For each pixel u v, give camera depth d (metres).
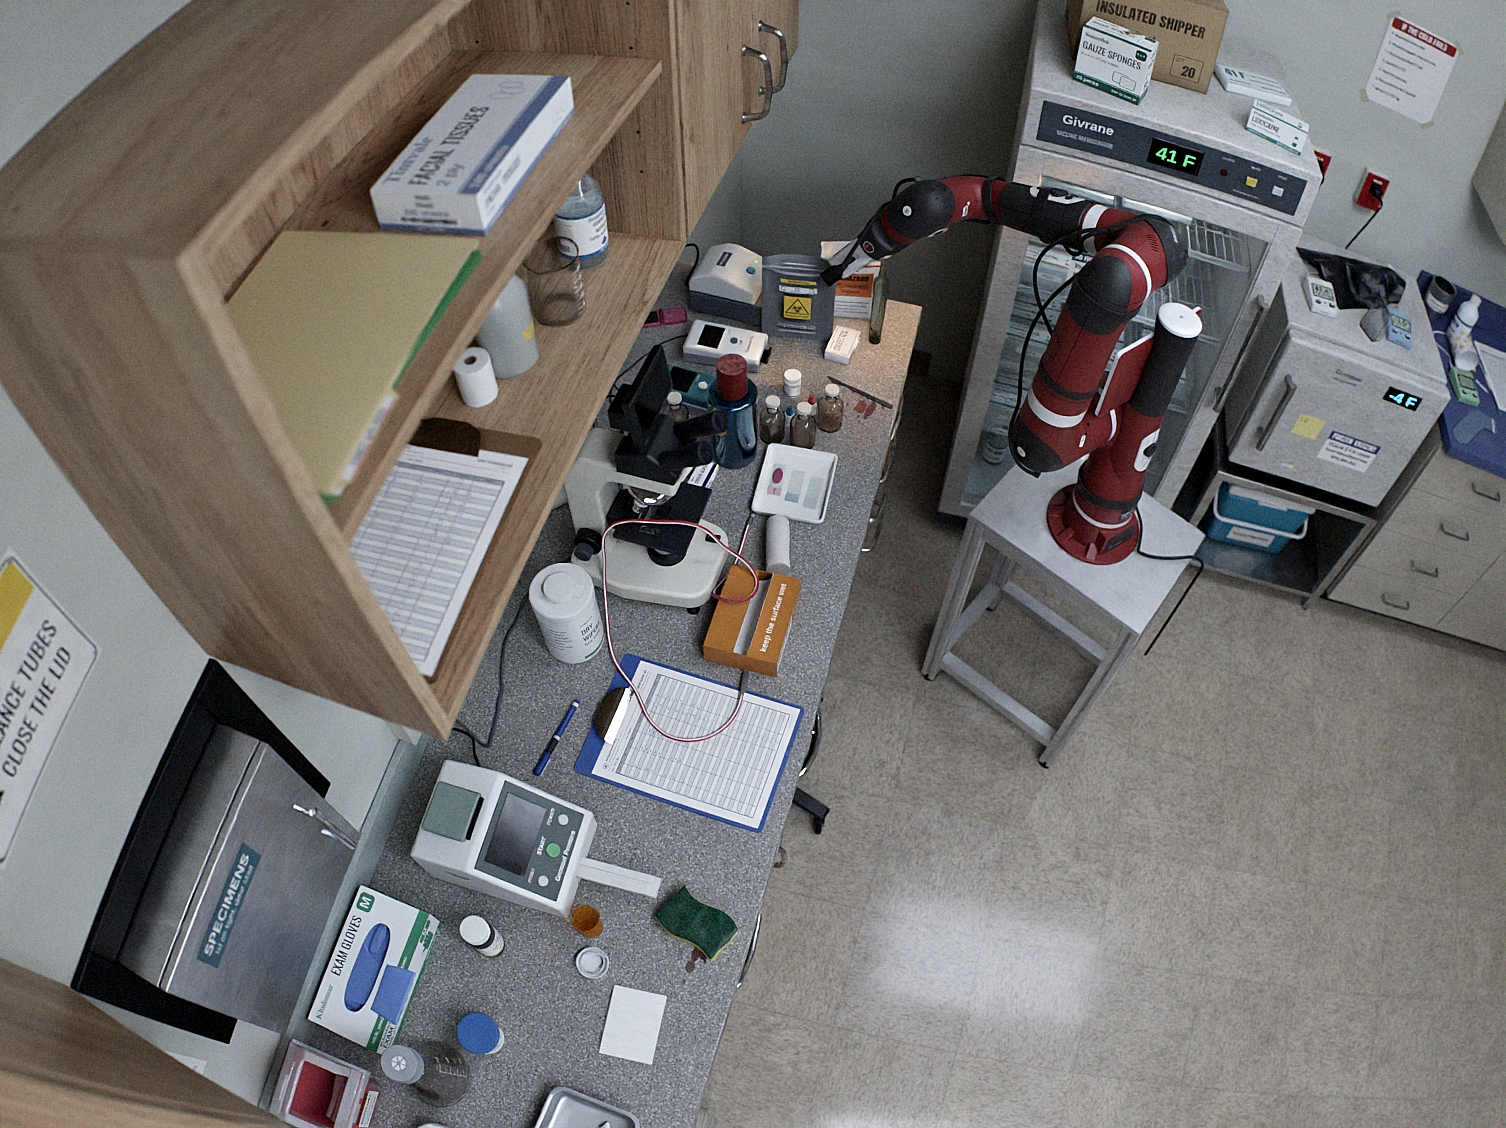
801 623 1.717
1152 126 1.631
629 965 1.402
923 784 2.509
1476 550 2.274
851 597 2.809
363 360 0.767
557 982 1.385
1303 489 2.402
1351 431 2.162
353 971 1.329
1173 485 2.429
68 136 0.530
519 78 0.947
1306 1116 1.951
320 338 0.784
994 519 2.043
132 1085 0.523
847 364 2.043
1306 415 2.181
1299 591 2.710
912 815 2.464
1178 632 2.740
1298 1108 1.966
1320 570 2.775
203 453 0.589
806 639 1.700
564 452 1.099
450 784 1.405
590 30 1.038
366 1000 1.301
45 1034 0.501
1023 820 2.449
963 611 2.624
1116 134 1.674
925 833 2.437
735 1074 2.113
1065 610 2.783
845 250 1.781
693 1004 1.371
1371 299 2.087
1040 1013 2.174
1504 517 2.131
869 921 2.317
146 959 0.849
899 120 2.481
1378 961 2.162
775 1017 2.190
